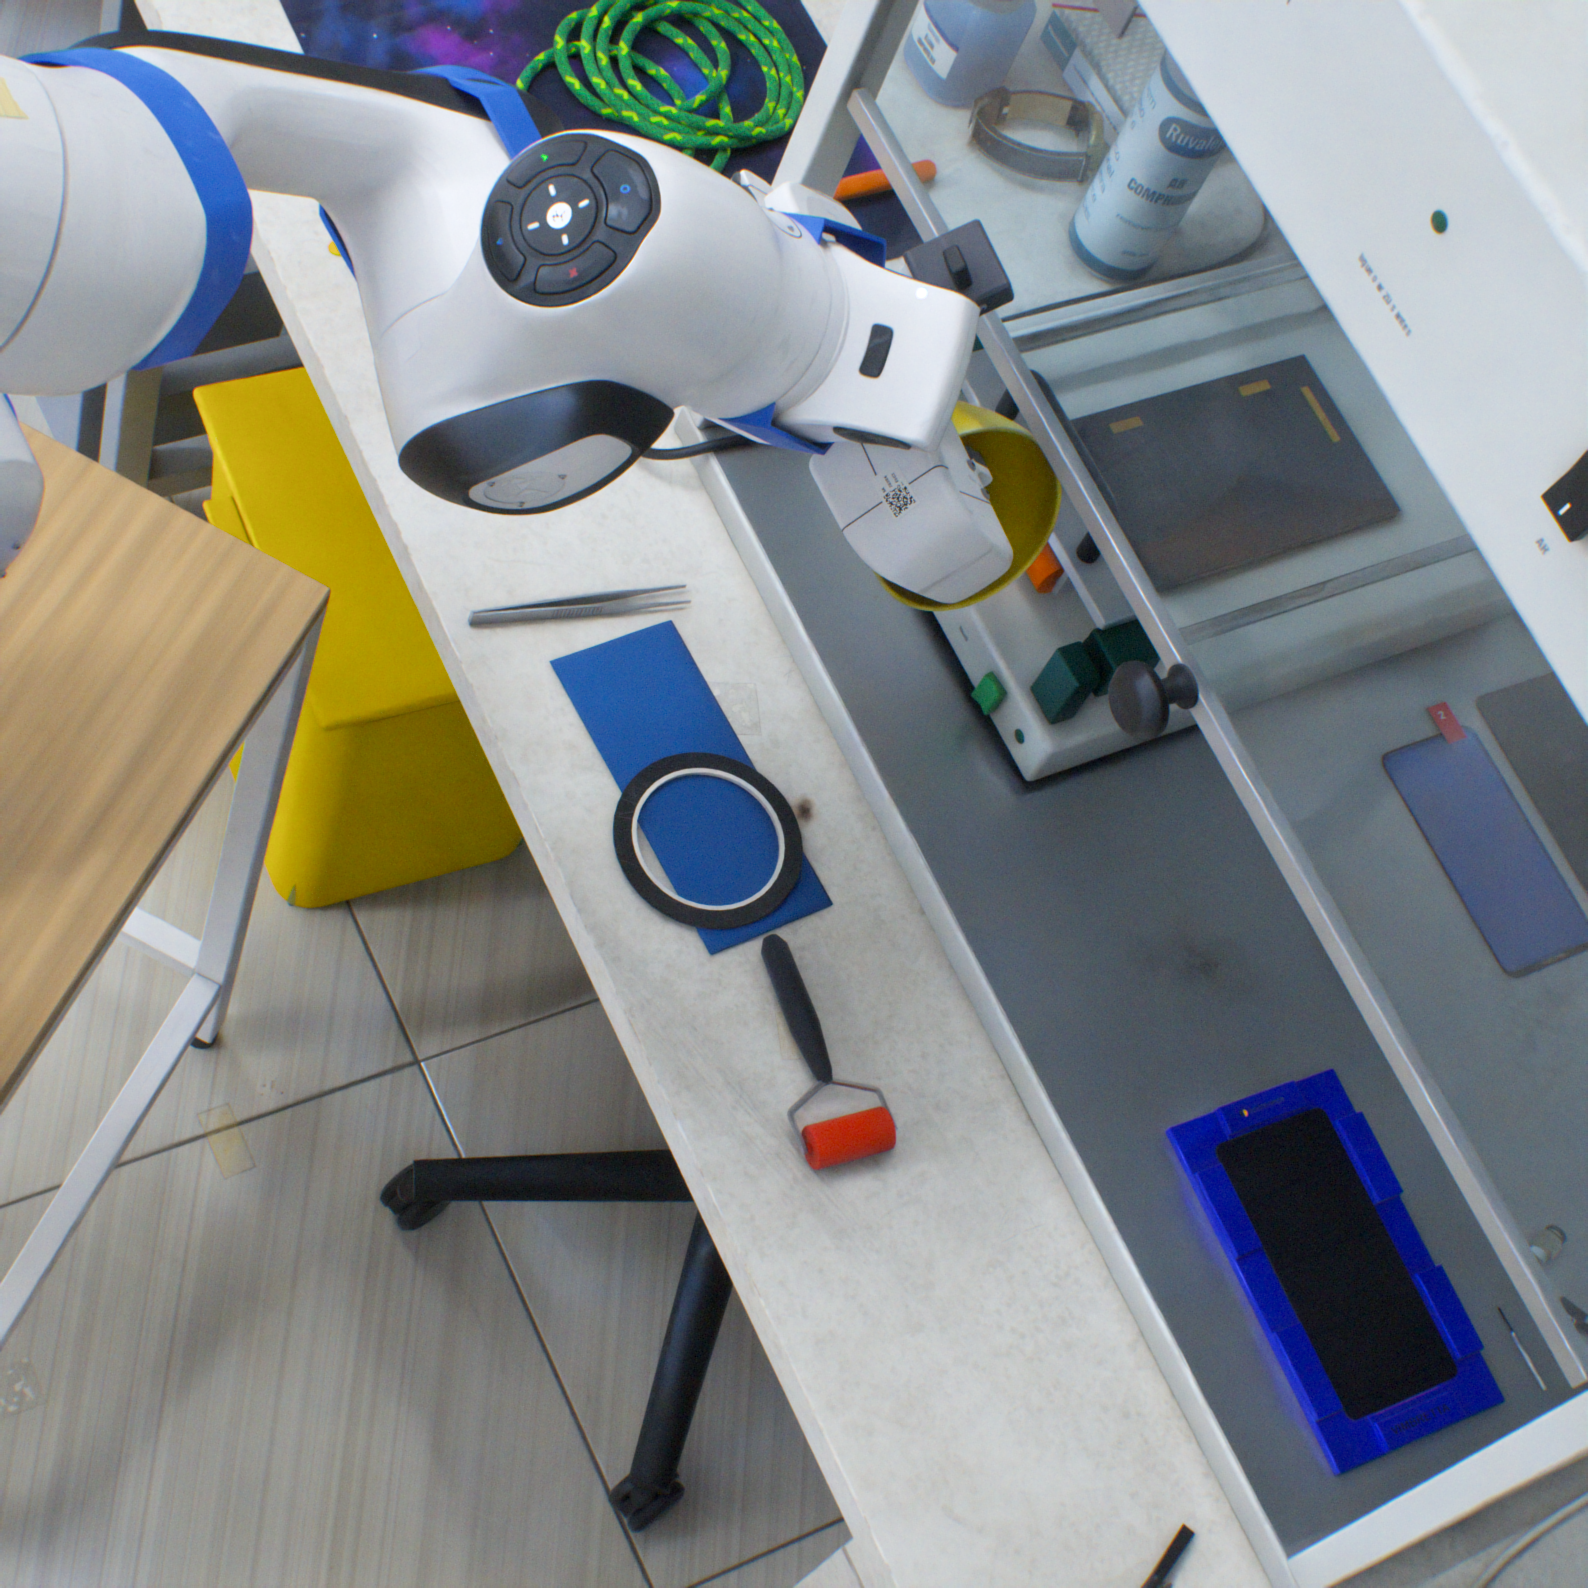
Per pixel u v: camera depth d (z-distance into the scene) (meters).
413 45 1.648
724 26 1.711
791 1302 1.351
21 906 1.497
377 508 1.512
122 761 1.552
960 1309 1.373
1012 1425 1.352
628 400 1.108
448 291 1.101
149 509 1.630
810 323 1.132
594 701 1.473
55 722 1.552
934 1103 1.421
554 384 1.096
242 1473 2.037
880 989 1.443
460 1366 2.118
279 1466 2.047
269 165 1.095
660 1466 2.025
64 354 0.949
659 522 1.540
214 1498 2.024
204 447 2.206
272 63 1.068
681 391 1.122
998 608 1.486
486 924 2.294
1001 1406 1.355
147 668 1.582
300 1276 2.116
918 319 1.144
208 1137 2.147
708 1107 1.386
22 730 1.544
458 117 1.138
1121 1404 1.372
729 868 1.449
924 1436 1.337
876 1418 1.335
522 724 1.458
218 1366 2.069
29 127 0.912
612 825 1.445
